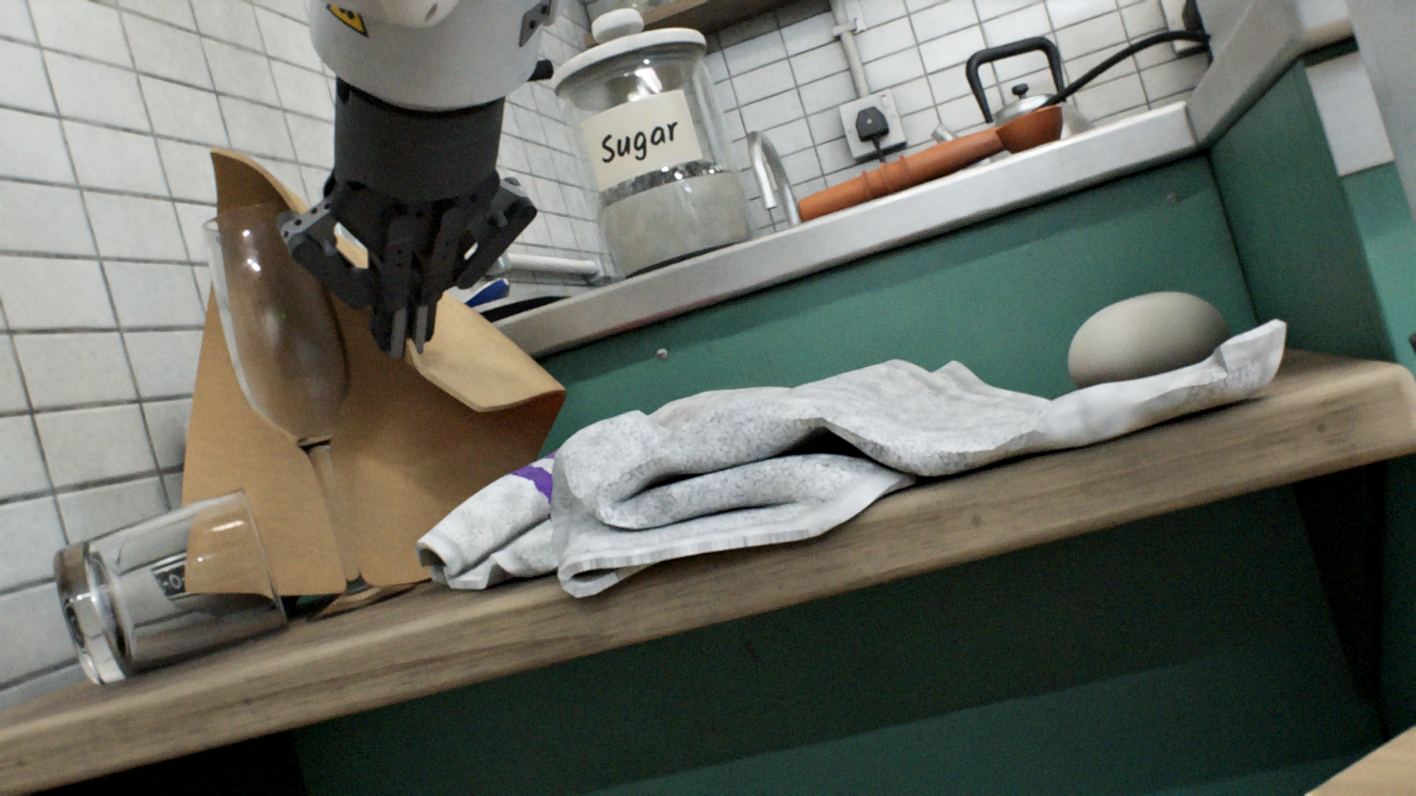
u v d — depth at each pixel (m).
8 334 0.817
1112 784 0.788
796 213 2.136
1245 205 0.687
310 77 1.278
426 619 0.542
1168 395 0.452
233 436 0.758
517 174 1.737
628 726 0.862
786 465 0.504
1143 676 0.781
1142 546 0.778
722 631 0.844
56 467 0.823
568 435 0.864
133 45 1.024
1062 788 0.796
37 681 0.762
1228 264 0.760
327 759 0.918
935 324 0.802
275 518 0.749
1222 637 0.770
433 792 0.899
